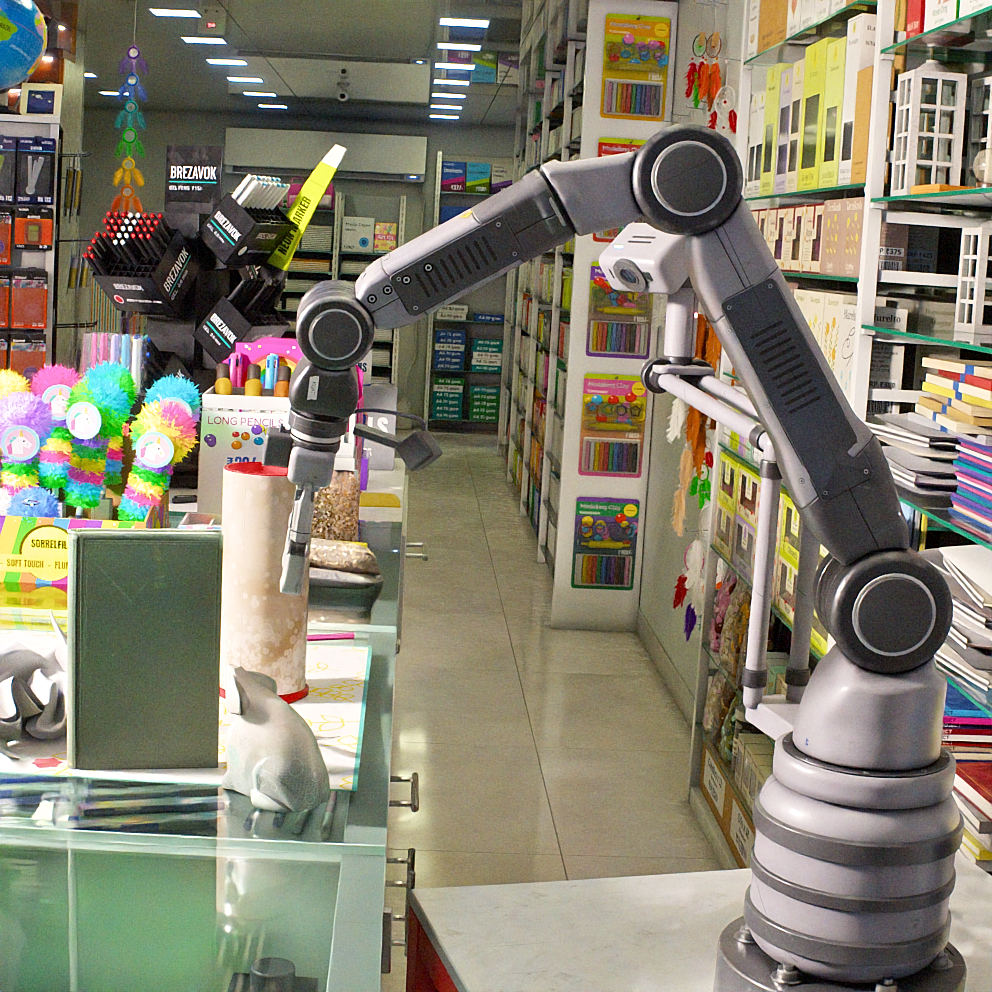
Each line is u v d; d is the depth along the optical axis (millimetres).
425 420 11660
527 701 4837
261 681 1350
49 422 2101
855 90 2780
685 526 4928
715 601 3902
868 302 2652
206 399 2350
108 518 2224
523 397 8775
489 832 3719
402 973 2951
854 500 1192
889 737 1197
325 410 1213
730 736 3631
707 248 1172
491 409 11681
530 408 8120
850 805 1195
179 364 2873
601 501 5725
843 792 1196
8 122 4384
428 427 11971
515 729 4545
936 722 1215
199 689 1379
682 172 1154
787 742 1267
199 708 1382
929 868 1203
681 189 1156
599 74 5507
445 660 5265
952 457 2362
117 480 2232
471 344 11906
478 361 11626
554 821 3816
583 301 5623
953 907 1499
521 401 8897
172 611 1362
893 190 2592
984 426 2091
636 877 1546
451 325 11877
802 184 3135
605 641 5647
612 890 1510
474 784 4053
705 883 1538
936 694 1207
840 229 2835
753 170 3622
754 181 3592
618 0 5472
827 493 1190
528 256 1188
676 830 3796
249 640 1589
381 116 11316
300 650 1617
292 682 1612
